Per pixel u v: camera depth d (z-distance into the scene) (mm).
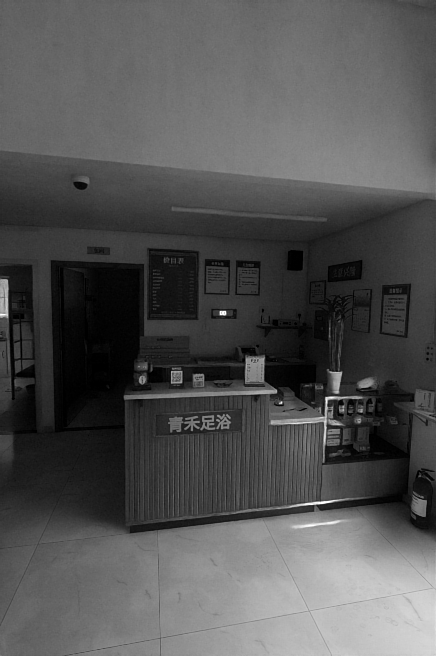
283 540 2367
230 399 2439
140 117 1889
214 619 1772
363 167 2189
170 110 1918
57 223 3768
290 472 2591
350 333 3656
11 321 5356
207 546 2295
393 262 3007
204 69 1935
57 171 2206
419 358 2713
